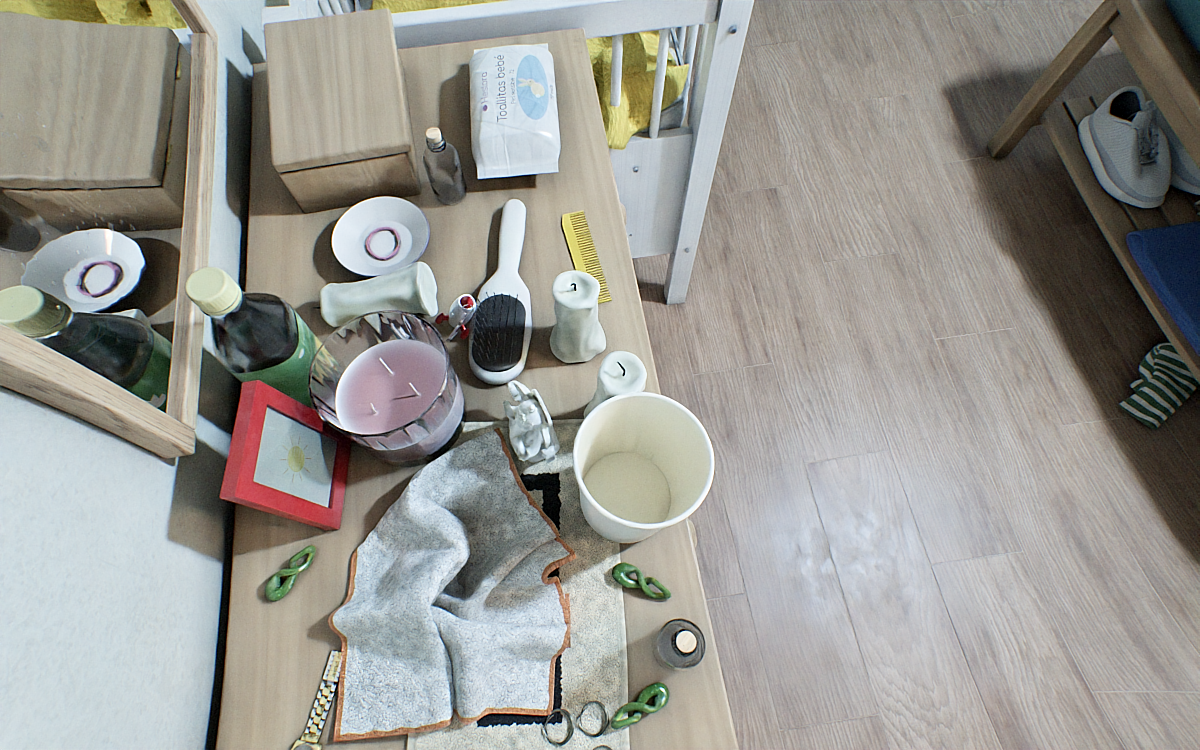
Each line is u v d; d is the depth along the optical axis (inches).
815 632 57.06
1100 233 72.11
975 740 54.21
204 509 26.29
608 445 26.73
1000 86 79.97
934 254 71.32
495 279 30.71
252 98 35.84
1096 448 63.21
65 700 19.29
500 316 29.40
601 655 25.11
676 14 39.27
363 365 27.19
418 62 36.79
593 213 32.96
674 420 24.11
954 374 66.06
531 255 32.04
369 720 24.09
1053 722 54.83
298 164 30.12
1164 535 60.33
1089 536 60.19
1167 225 66.08
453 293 31.25
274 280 31.55
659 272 70.66
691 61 50.69
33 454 18.91
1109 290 69.52
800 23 84.29
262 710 24.65
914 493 61.57
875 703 55.08
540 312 30.85
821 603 57.94
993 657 56.42
